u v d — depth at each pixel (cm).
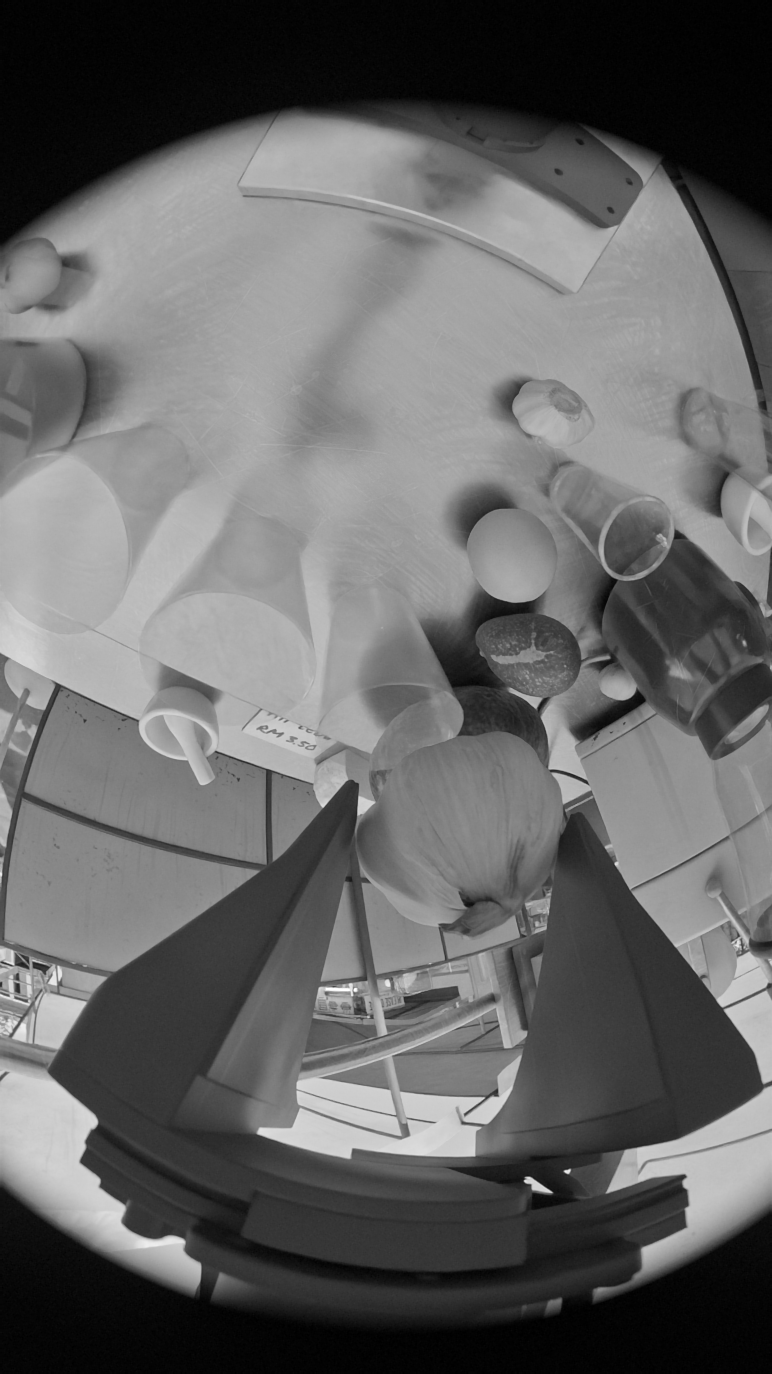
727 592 20.5
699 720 24.3
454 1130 97.7
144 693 36.1
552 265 6.4
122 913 88.4
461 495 22.5
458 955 207.5
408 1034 23.0
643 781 43.7
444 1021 26.4
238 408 14.6
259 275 6.9
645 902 36.8
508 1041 28.6
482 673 38.6
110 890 89.5
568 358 13.3
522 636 28.7
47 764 89.3
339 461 19.3
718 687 21.2
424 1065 235.1
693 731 26.3
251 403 14.6
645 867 38.9
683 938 30.4
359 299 9.9
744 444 15.3
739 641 19.5
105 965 70.6
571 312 10.0
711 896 28.7
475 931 5.7
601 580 30.1
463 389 15.9
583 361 13.3
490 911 6.1
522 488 22.3
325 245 5.9
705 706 22.8
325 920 6.8
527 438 19.0
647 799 42.4
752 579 30.3
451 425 18.1
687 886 33.4
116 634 25.3
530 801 7.0
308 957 5.9
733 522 20.1
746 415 12.5
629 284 6.4
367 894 186.0
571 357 13.2
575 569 28.9
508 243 5.4
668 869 36.5
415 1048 317.9
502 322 11.5
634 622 27.7
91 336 5.5
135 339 7.5
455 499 22.8
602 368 13.5
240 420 15.3
